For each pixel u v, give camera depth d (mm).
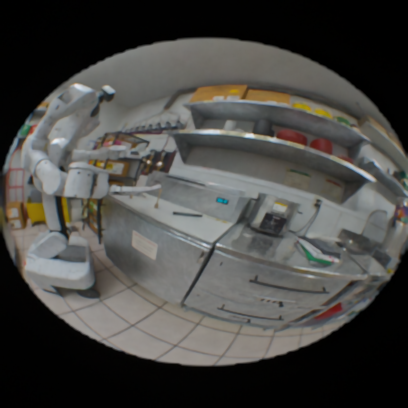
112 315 295
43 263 193
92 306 280
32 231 454
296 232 698
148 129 1129
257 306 325
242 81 649
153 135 1193
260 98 522
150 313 466
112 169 1026
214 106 691
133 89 844
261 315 310
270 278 312
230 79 651
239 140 668
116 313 335
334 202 640
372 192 441
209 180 997
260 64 272
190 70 525
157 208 591
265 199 586
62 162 321
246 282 343
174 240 416
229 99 590
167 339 223
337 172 521
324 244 410
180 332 327
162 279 473
